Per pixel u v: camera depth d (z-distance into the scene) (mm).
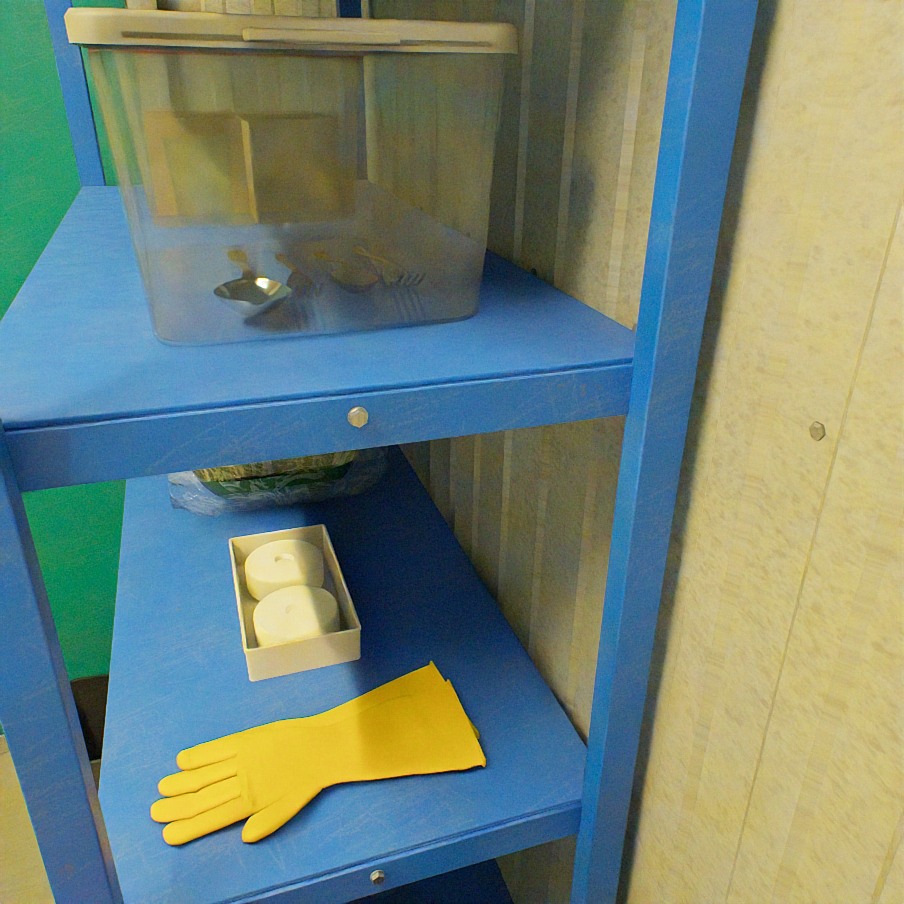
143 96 1451
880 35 383
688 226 473
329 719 797
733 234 499
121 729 786
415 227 955
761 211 465
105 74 1432
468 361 522
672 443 540
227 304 574
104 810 703
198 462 463
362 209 1070
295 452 479
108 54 1421
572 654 814
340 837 679
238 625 931
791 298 455
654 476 548
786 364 469
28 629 450
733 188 494
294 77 1559
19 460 431
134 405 449
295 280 665
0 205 1467
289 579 948
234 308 572
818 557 457
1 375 489
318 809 704
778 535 495
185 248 830
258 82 1542
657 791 677
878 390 401
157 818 683
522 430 877
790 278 451
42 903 1618
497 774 740
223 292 607
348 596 909
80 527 1775
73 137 1192
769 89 455
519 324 599
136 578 1015
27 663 459
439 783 730
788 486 481
